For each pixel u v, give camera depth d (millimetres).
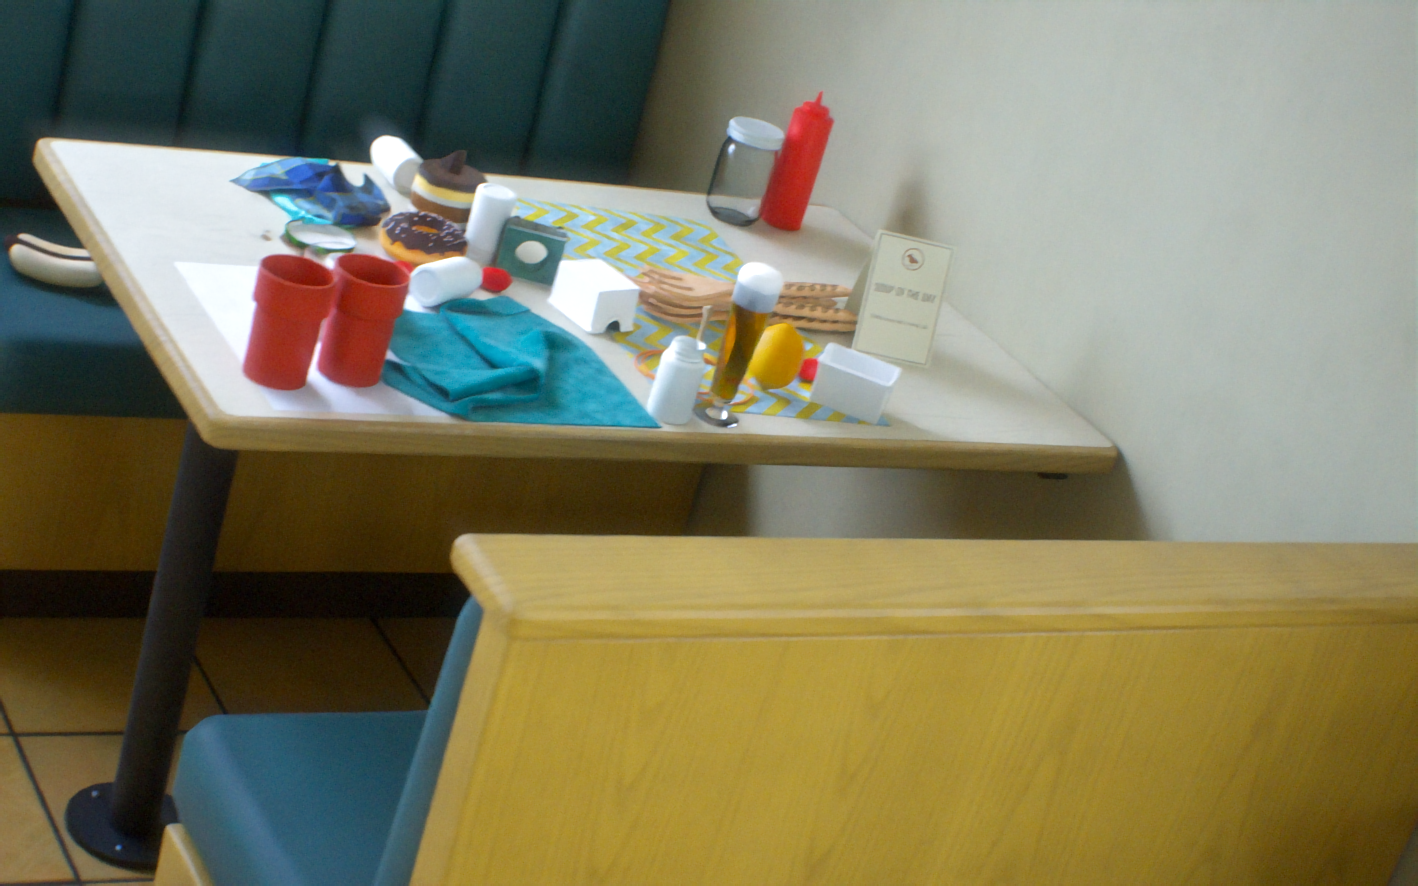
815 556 2149
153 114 3621
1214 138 2954
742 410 2857
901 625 2117
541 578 1979
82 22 3519
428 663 3698
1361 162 2752
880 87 3524
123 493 3419
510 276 2973
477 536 2012
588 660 1990
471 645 2010
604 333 2951
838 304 3256
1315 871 2592
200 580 2961
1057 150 3199
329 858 2393
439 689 2058
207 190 3008
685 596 2019
